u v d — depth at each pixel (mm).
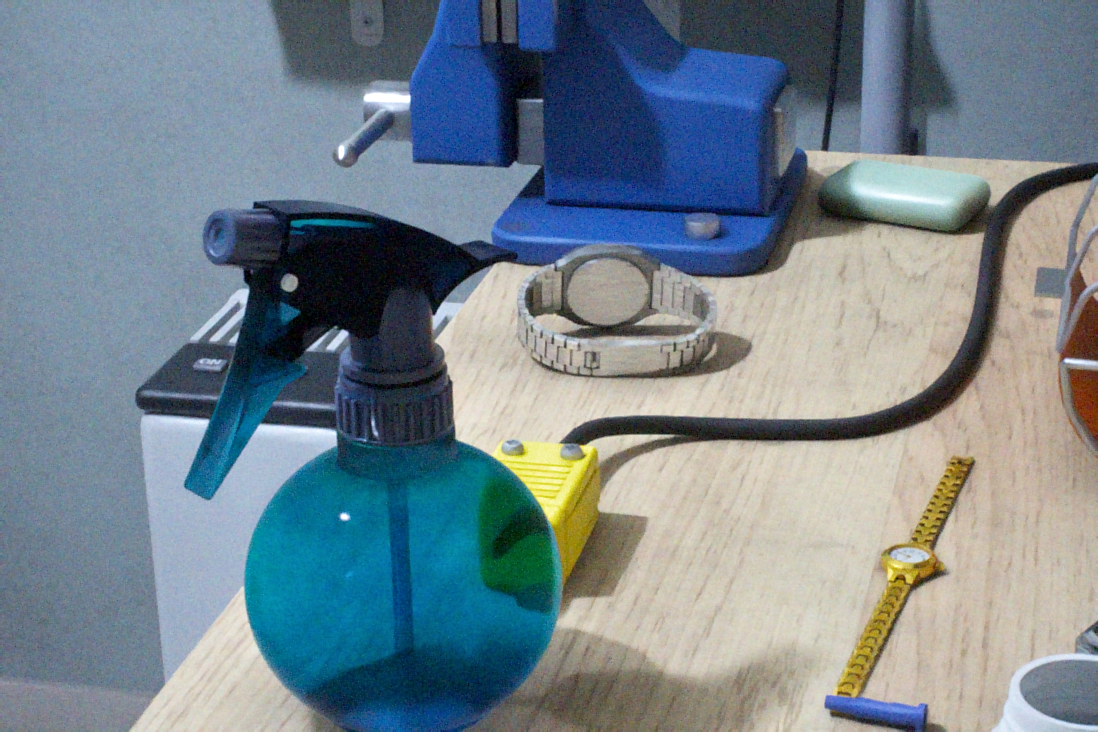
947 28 1897
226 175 2102
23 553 2311
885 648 733
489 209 2053
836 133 1952
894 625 747
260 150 2085
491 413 914
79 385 2222
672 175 1087
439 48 1093
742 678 718
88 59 2092
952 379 920
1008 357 956
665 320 1004
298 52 2041
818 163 1210
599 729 692
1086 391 867
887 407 911
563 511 768
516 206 1109
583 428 855
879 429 887
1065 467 856
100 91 2101
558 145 1095
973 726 689
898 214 1107
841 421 882
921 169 1133
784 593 769
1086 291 812
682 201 1090
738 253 1048
